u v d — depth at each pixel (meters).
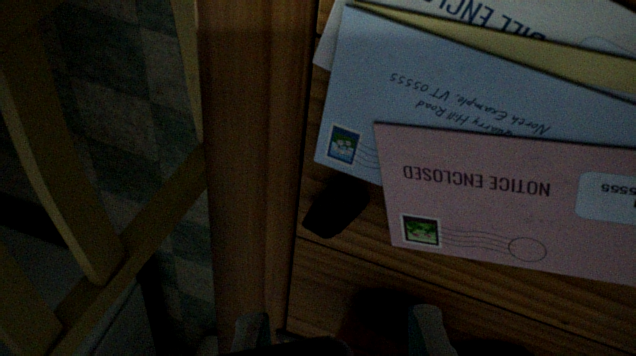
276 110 0.386
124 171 1.880
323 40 0.334
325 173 0.412
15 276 0.636
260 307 0.569
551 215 0.358
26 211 2.220
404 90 0.333
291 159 0.413
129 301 2.082
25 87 0.558
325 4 0.321
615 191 0.331
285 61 0.356
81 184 0.685
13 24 0.513
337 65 0.337
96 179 1.962
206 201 1.848
